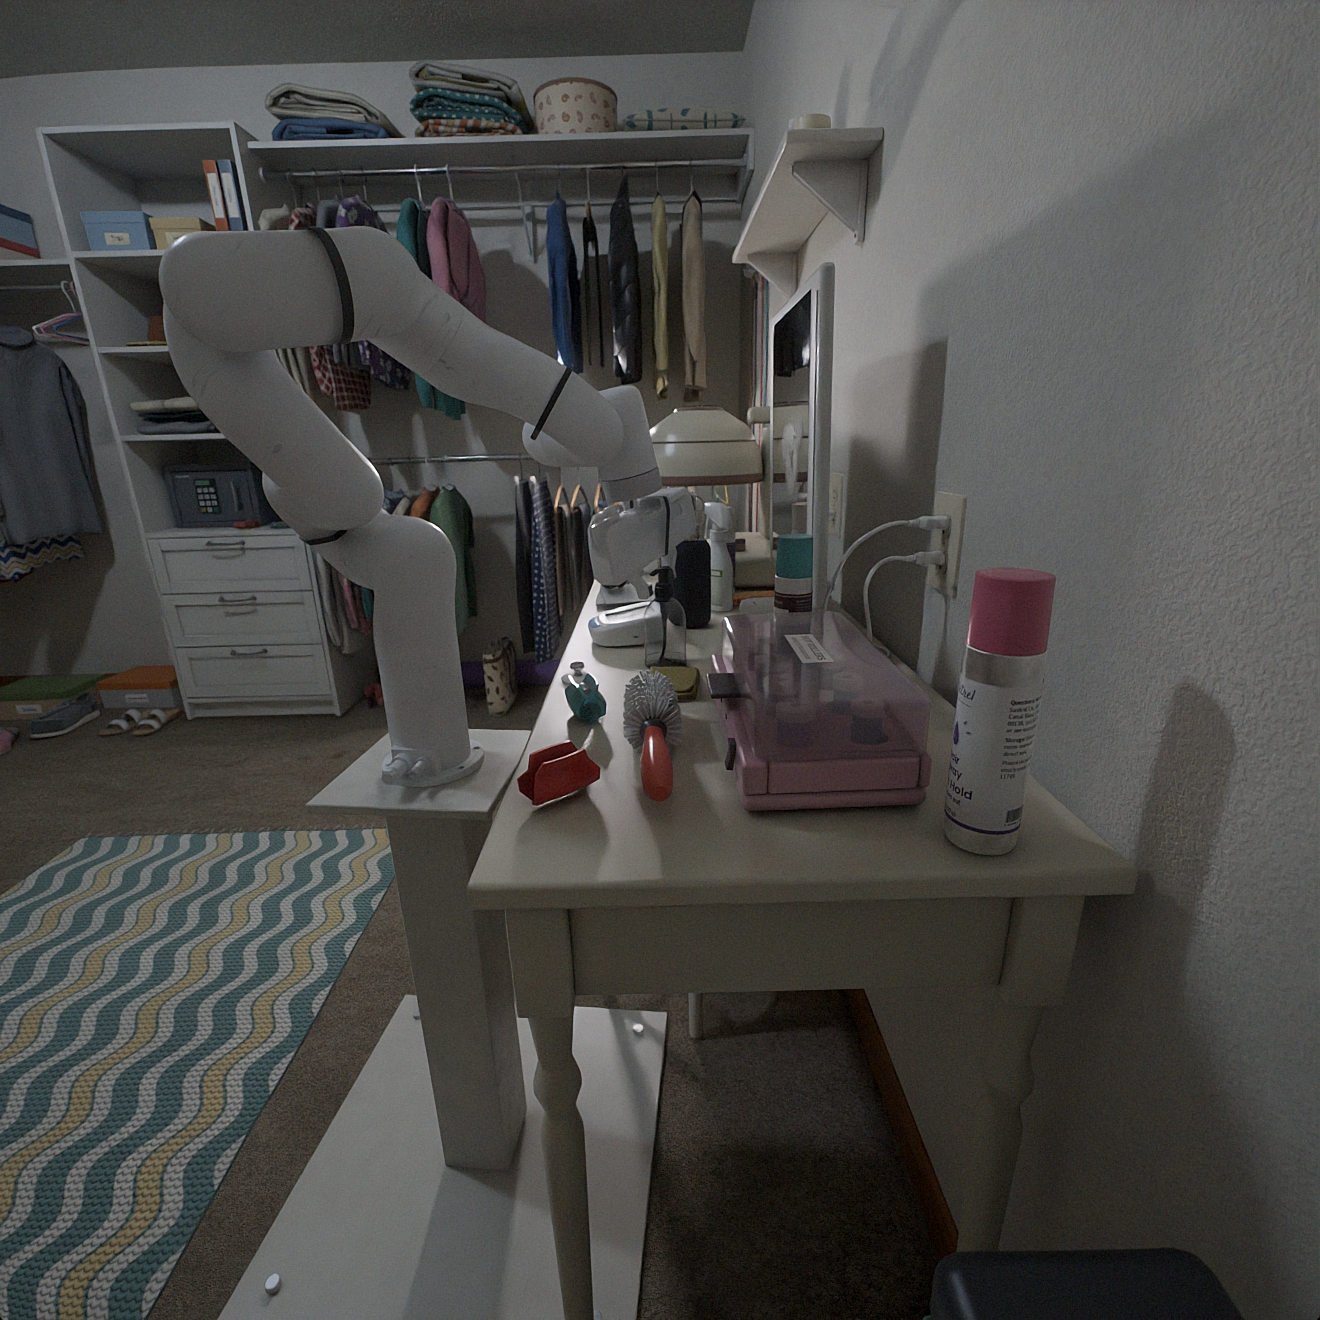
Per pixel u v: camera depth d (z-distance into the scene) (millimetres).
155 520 2599
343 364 2294
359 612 2588
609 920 542
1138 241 497
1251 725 412
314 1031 1261
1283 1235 397
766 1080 1142
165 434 2482
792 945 550
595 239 2295
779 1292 859
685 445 1471
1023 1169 692
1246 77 404
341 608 2590
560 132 2247
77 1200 982
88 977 1404
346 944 1479
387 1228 929
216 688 2731
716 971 558
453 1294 855
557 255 2160
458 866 837
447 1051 935
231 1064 1194
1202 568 445
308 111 2227
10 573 2542
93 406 2800
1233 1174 434
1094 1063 572
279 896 1644
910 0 909
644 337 2729
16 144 2520
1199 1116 461
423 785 793
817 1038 1220
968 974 560
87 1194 990
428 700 781
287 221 2238
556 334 2263
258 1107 1116
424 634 759
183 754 2448
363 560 743
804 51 1511
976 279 742
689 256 2155
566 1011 552
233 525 2674
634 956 553
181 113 2493
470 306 2441
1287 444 384
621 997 1324
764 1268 884
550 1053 575
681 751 698
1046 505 621
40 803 2127
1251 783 413
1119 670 528
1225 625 428
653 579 1569
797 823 561
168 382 2689
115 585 3030
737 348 2742
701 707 811
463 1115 970
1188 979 467
